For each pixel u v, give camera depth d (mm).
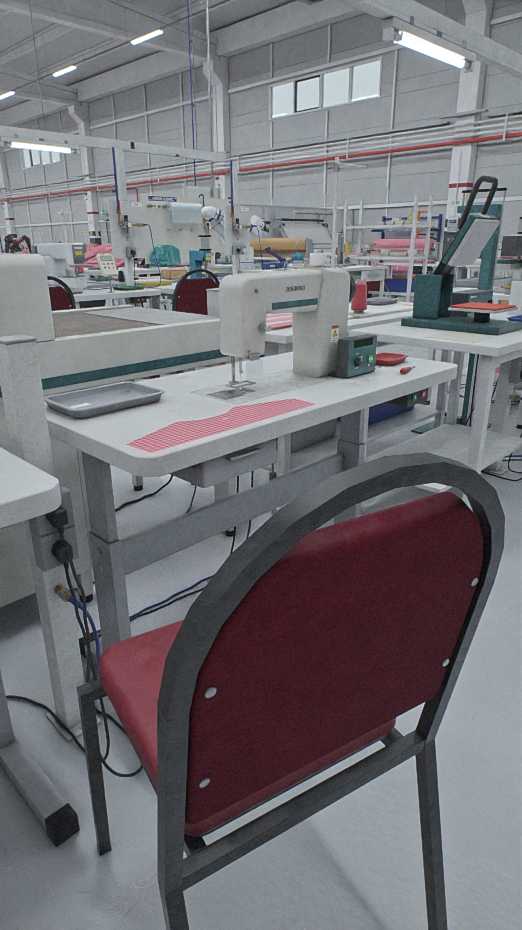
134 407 1385
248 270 6041
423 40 2189
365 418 2399
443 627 719
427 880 932
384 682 707
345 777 809
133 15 16691
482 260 3290
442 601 684
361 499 507
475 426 2048
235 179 5729
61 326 1997
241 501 1799
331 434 2799
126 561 1537
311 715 652
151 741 802
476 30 13415
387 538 563
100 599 1522
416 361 1888
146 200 8209
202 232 9018
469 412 3158
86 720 987
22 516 907
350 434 2095
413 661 721
